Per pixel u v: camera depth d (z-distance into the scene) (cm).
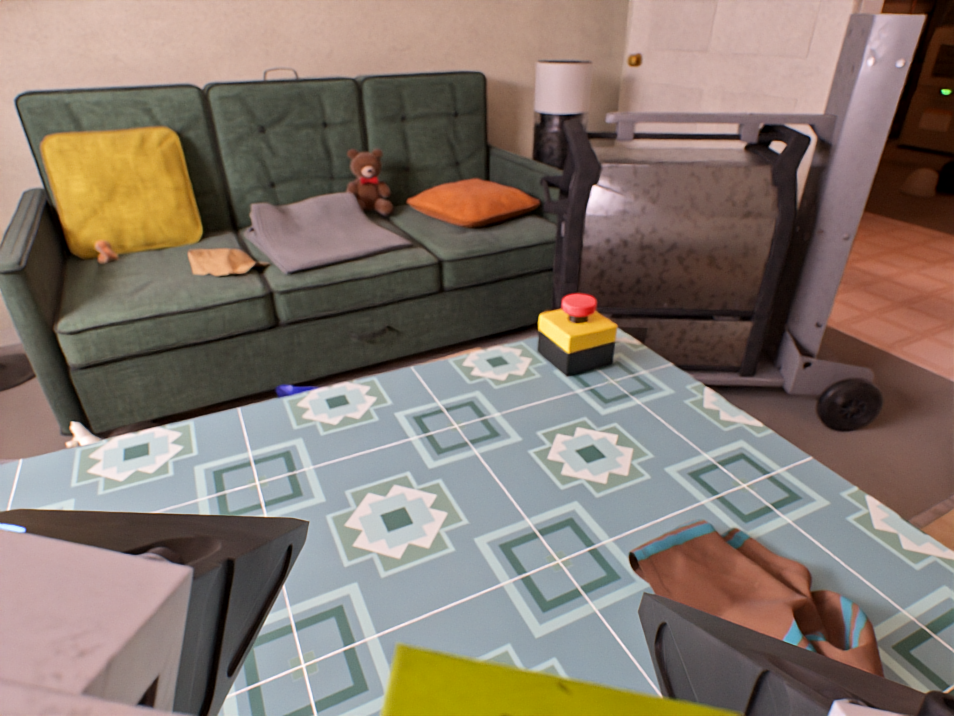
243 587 9.1
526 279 231.4
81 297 177.1
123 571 6.5
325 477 56.0
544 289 237.9
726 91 252.7
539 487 54.9
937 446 185.6
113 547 7.5
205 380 189.0
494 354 76.0
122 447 59.8
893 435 190.4
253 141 229.9
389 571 46.7
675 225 171.3
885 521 51.3
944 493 167.7
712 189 167.4
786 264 195.6
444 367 73.2
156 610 6.0
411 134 257.3
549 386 69.6
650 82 281.1
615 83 319.6
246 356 191.9
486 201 231.0
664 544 46.2
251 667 39.9
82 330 165.2
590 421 63.7
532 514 52.0
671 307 184.1
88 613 5.8
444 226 234.1
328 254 200.5
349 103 240.8
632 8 301.7
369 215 247.4
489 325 232.9
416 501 53.3
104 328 168.1
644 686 38.8
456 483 55.4
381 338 212.5
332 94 236.5
